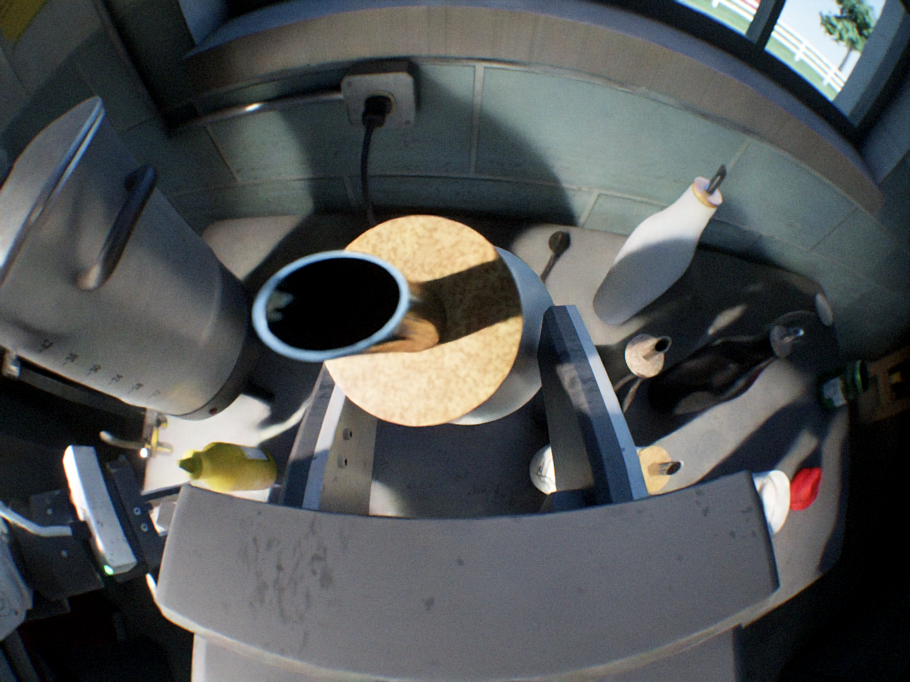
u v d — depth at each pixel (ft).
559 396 0.265
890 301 1.760
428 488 1.423
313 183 1.776
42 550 0.245
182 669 2.249
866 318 2.304
